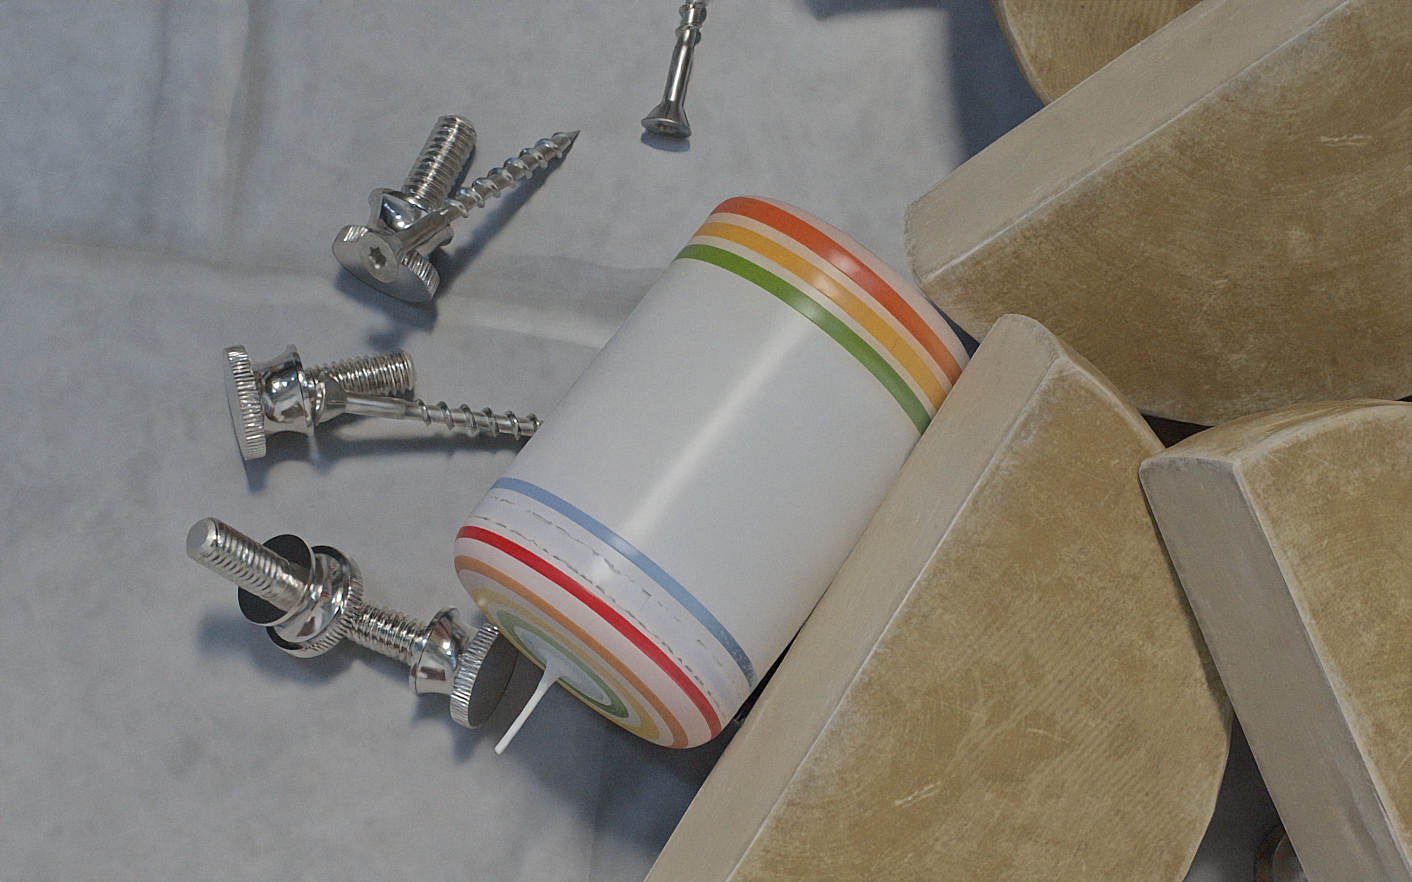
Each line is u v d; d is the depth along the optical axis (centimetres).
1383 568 56.3
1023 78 64.6
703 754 62.8
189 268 64.2
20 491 63.6
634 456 57.9
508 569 57.8
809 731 57.7
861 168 64.4
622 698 58.7
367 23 64.8
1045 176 58.7
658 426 58.1
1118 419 57.2
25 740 62.9
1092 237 58.4
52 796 62.8
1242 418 57.3
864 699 57.4
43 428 63.7
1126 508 57.6
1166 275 58.8
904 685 57.4
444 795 62.7
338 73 64.7
